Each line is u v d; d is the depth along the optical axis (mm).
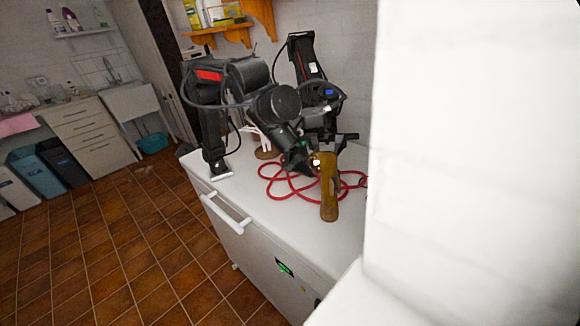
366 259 281
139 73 3180
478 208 156
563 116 108
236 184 850
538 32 101
